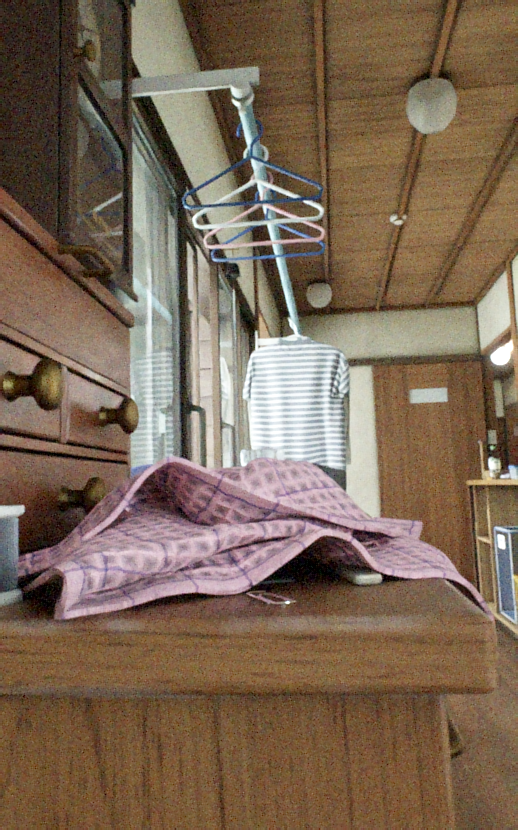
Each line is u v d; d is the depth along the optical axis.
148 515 0.321
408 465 6.103
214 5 2.334
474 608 0.228
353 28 2.472
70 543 0.318
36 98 0.873
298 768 0.225
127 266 1.092
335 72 2.735
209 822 0.225
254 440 3.245
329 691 0.218
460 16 2.426
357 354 6.355
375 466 6.198
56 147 0.861
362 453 6.226
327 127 3.149
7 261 0.358
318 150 3.367
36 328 0.393
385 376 6.234
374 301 6.181
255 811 0.224
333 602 0.247
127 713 0.233
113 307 0.541
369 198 3.952
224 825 0.225
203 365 4.119
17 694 0.229
